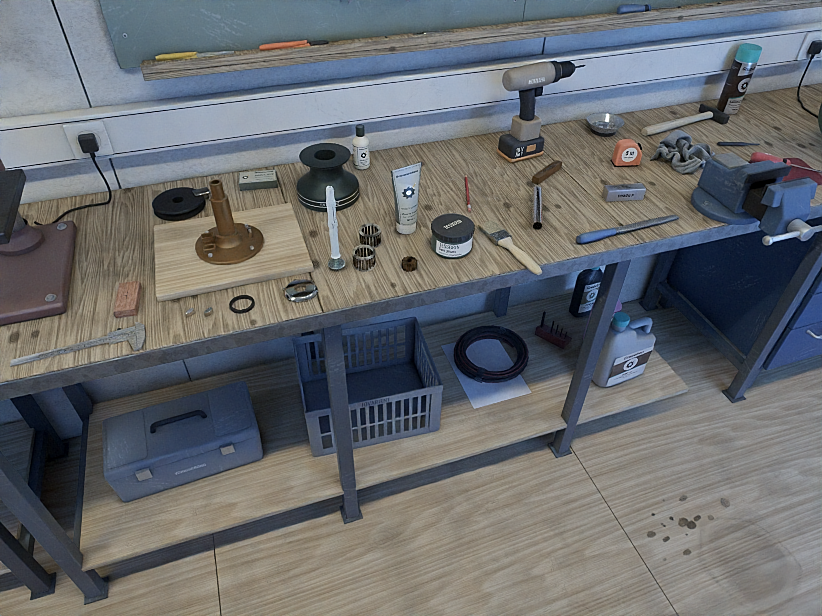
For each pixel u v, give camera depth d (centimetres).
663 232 140.0
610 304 153.6
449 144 171.5
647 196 151.8
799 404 216.2
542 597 164.6
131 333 112.2
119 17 125.9
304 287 123.5
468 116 171.8
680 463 197.1
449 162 163.6
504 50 162.1
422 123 168.3
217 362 201.4
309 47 134.2
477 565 171.0
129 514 163.3
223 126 145.7
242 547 174.1
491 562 171.7
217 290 122.6
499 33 146.8
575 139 174.7
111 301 119.7
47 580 163.6
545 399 194.9
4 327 113.8
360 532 178.0
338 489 169.7
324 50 135.6
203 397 173.9
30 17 122.6
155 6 126.7
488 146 170.8
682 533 179.0
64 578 166.9
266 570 169.2
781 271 192.6
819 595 165.9
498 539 176.9
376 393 194.9
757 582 168.4
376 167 161.1
